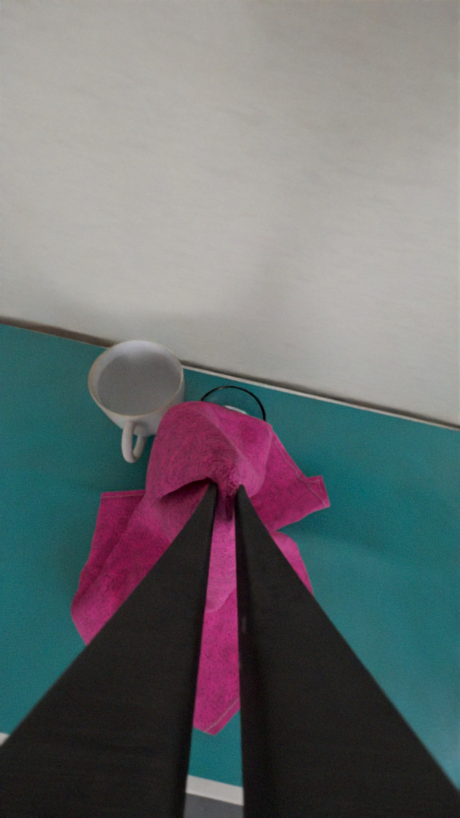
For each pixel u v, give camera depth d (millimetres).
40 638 216
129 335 344
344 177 158
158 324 312
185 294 263
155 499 162
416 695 225
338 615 243
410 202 162
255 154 157
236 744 201
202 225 199
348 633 238
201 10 117
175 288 259
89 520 257
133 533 241
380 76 123
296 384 366
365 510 290
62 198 203
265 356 325
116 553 229
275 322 272
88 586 228
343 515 284
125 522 251
